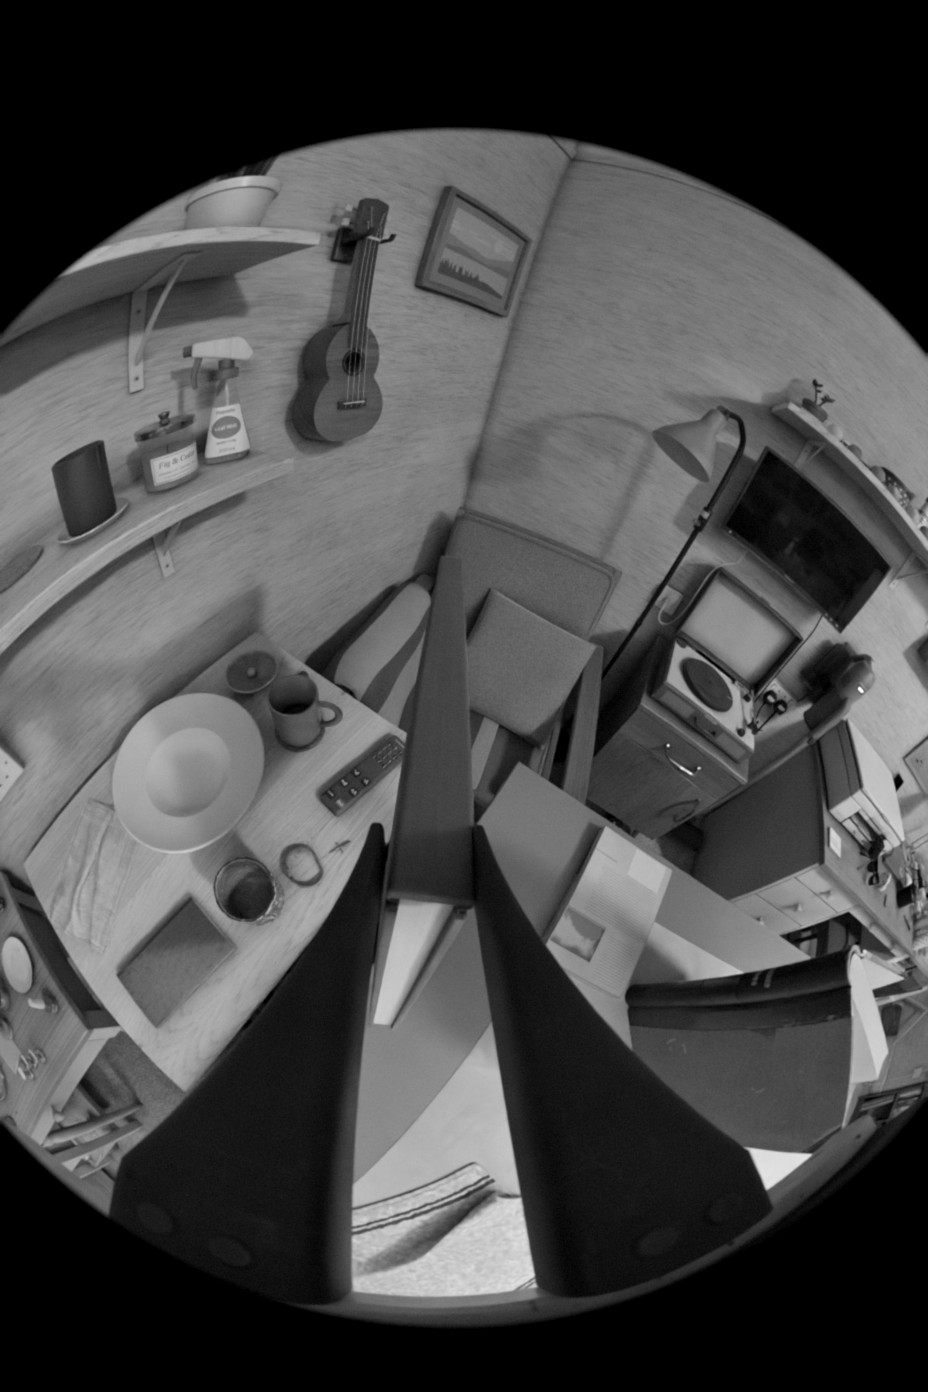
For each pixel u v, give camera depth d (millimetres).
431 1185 211
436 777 106
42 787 389
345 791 573
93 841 411
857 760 722
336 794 566
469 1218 164
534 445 988
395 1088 299
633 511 981
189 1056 297
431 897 78
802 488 548
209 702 559
